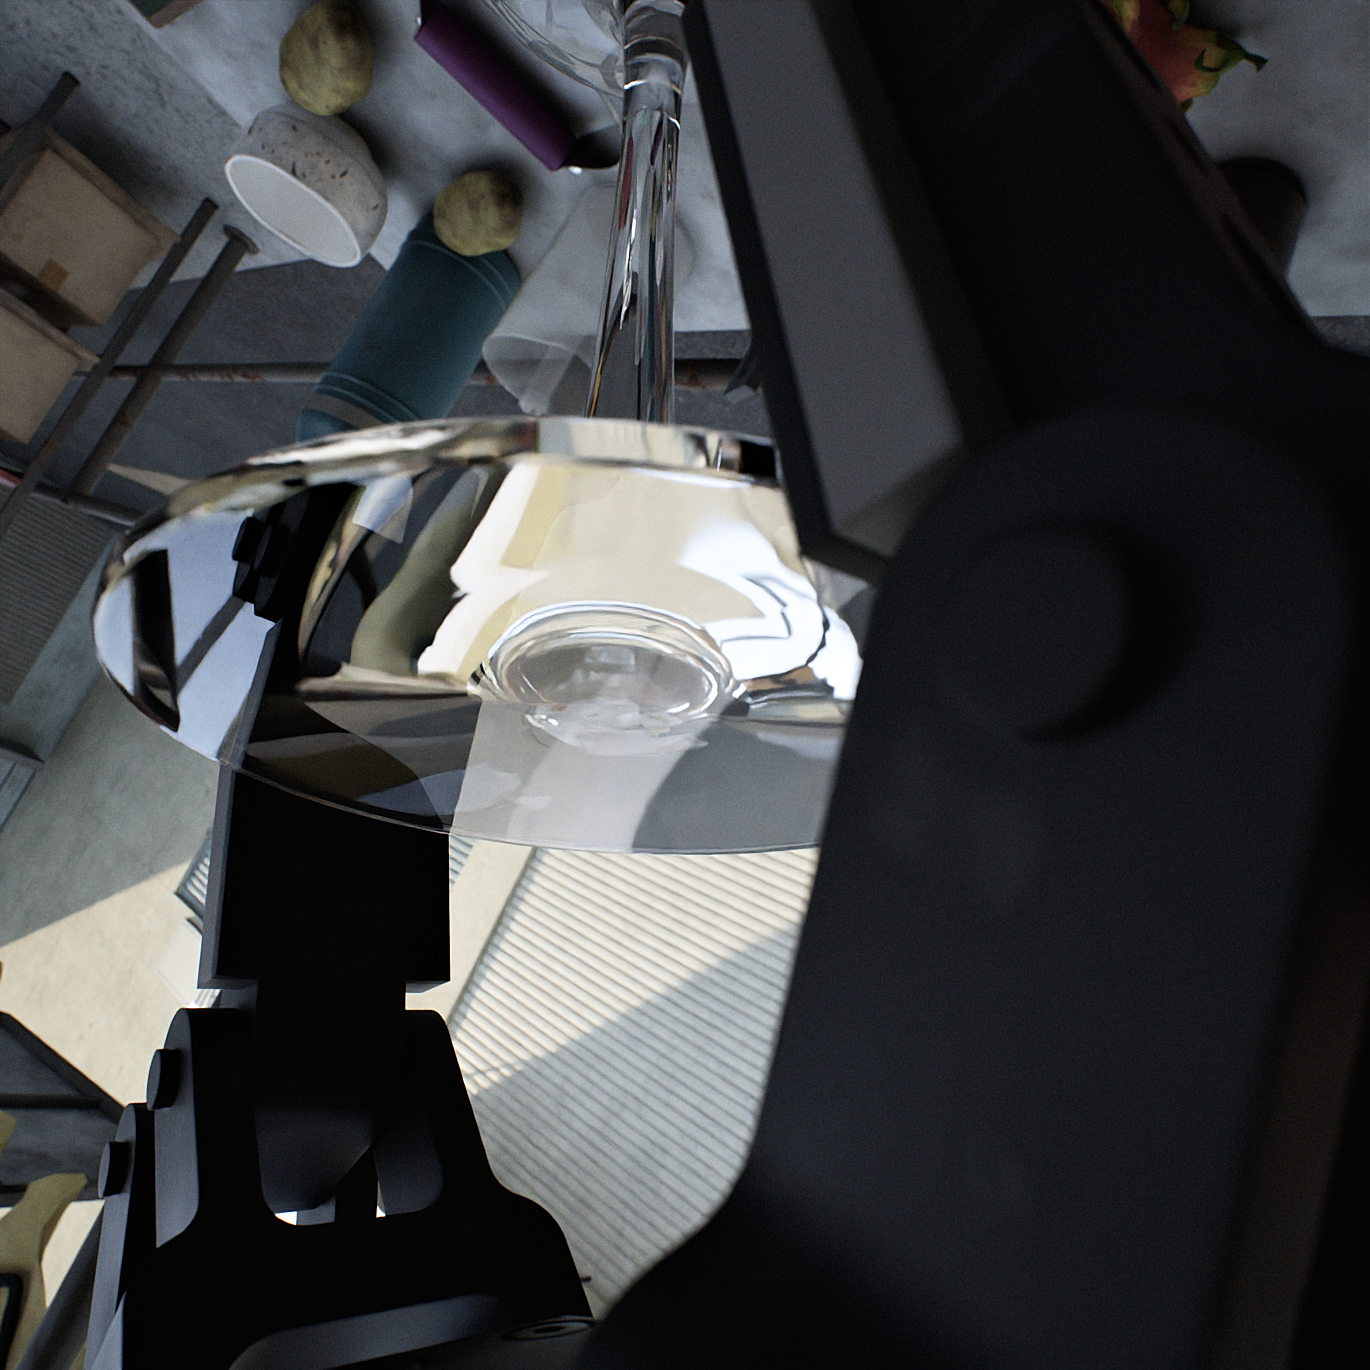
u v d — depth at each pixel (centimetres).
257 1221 6.7
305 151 68.3
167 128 200.4
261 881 8.4
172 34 72.1
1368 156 40.5
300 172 68.4
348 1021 8.5
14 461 1080.2
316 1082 8.1
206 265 262.7
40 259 206.4
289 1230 6.8
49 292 213.1
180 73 178.3
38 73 203.0
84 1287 87.0
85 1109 285.6
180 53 74.0
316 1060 8.2
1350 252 45.1
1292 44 37.8
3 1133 182.4
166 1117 7.8
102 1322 8.3
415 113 67.9
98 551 1166.1
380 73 65.5
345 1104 8.3
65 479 1007.9
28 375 209.9
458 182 70.0
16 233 201.9
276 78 71.4
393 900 9.1
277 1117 8.0
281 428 393.3
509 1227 7.6
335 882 8.8
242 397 375.7
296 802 8.9
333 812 9.1
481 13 56.1
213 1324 6.0
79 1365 140.8
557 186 68.5
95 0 168.4
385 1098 8.5
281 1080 7.9
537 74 58.8
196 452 527.2
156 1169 7.8
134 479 752.3
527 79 59.6
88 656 1188.3
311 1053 8.2
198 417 444.0
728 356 185.8
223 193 217.1
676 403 214.2
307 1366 6.6
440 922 9.3
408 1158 8.3
